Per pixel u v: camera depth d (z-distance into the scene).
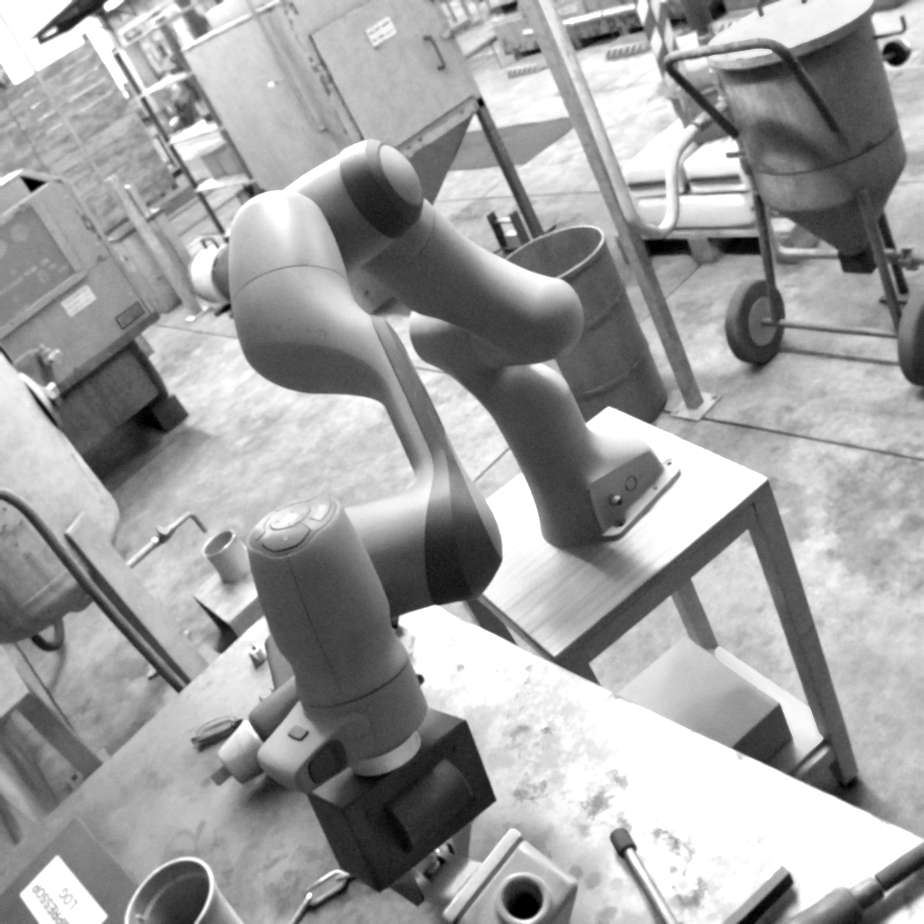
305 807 0.937
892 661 1.822
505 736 0.898
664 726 0.824
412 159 3.519
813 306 2.944
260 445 3.979
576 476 1.323
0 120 9.445
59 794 2.691
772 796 0.721
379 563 0.739
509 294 1.153
